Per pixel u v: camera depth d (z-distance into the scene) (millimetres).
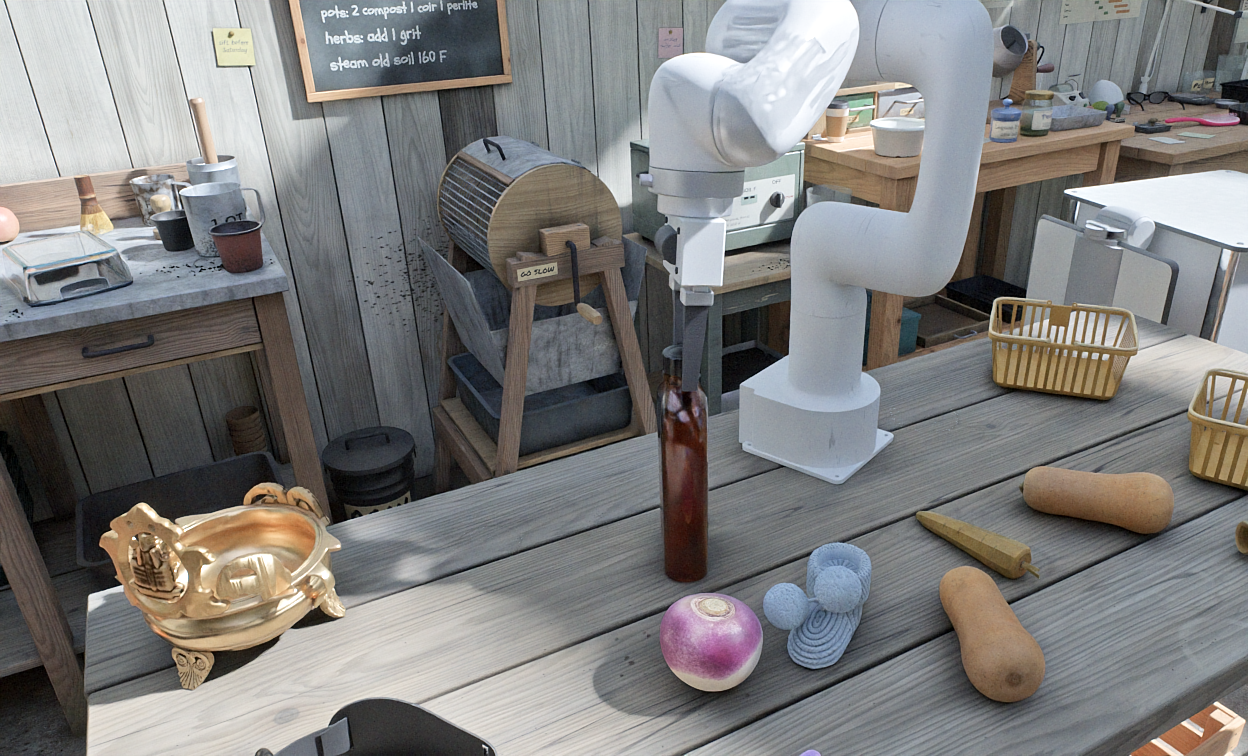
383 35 2128
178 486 2093
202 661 726
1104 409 1110
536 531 914
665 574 846
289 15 2031
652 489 978
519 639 772
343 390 2418
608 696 711
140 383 2171
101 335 1541
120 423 2183
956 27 776
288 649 770
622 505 952
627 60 2450
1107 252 1677
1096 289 1716
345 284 2315
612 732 678
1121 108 3016
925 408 1126
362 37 2109
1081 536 879
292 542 841
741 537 895
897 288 883
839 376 972
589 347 2112
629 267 2144
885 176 2298
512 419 2024
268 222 2173
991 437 1057
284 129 2113
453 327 2371
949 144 805
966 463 1007
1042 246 1856
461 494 980
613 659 747
